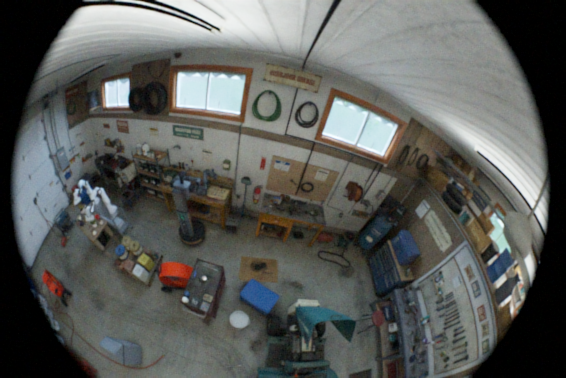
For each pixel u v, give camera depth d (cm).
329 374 119.2
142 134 291.7
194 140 299.2
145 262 206.2
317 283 302.8
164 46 140.1
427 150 257.8
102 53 63.9
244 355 163.0
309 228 412.7
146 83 218.7
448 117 105.3
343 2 31.8
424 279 204.3
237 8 52.6
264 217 326.2
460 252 145.9
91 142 283.2
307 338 115.0
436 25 15.3
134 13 24.7
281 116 262.7
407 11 18.9
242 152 309.7
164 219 330.8
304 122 257.3
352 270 341.0
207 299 169.8
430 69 48.9
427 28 20.1
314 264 340.4
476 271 96.4
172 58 195.7
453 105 69.2
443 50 25.2
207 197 308.9
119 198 321.1
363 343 193.6
